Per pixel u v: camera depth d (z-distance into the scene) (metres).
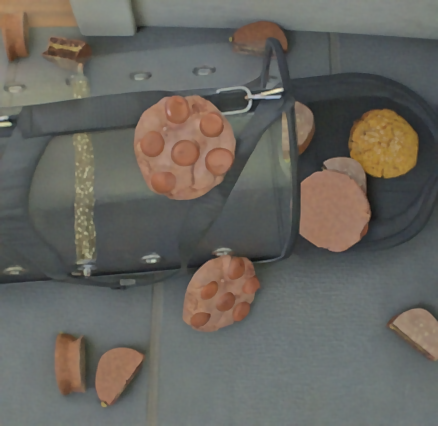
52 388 0.768
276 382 0.771
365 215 0.762
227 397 0.766
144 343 0.782
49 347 0.780
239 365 0.776
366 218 0.762
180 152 0.615
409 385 0.769
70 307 0.792
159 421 0.759
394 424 0.757
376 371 0.773
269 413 0.762
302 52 0.877
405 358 0.777
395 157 0.803
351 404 0.764
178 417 0.760
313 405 0.764
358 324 0.788
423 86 0.865
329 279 0.801
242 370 0.774
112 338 0.783
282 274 0.803
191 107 0.611
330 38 0.882
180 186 0.628
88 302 0.794
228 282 0.751
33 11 0.894
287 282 0.800
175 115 0.609
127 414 0.761
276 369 0.775
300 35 0.883
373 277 0.802
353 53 0.877
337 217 0.777
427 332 0.758
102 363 0.749
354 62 0.874
